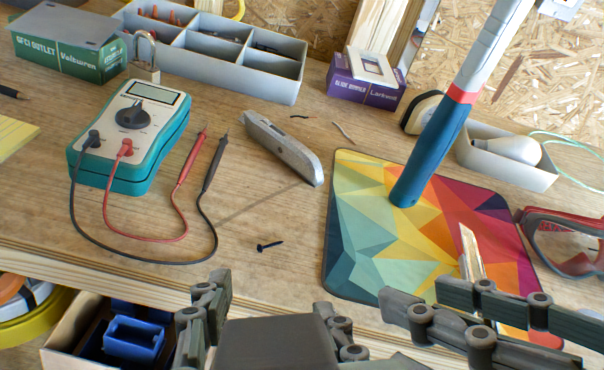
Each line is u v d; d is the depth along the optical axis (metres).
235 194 0.462
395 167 0.588
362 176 0.550
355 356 0.198
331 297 0.392
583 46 0.737
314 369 0.098
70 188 0.405
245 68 0.600
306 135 0.591
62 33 0.509
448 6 0.718
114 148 0.405
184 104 0.497
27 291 0.840
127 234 0.379
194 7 0.776
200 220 0.420
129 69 0.545
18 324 0.837
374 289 0.411
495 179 0.642
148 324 0.835
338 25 0.844
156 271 0.362
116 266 0.358
